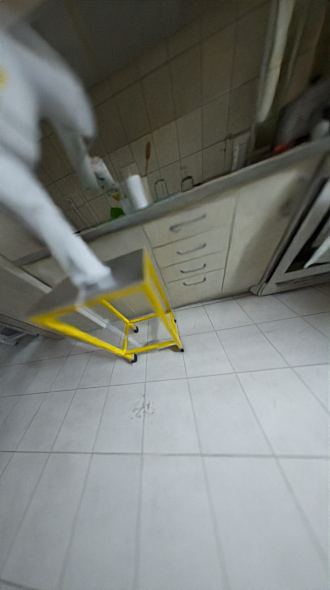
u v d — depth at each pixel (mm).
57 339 1308
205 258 666
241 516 374
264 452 444
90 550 404
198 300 1076
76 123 285
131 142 649
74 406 758
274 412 506
